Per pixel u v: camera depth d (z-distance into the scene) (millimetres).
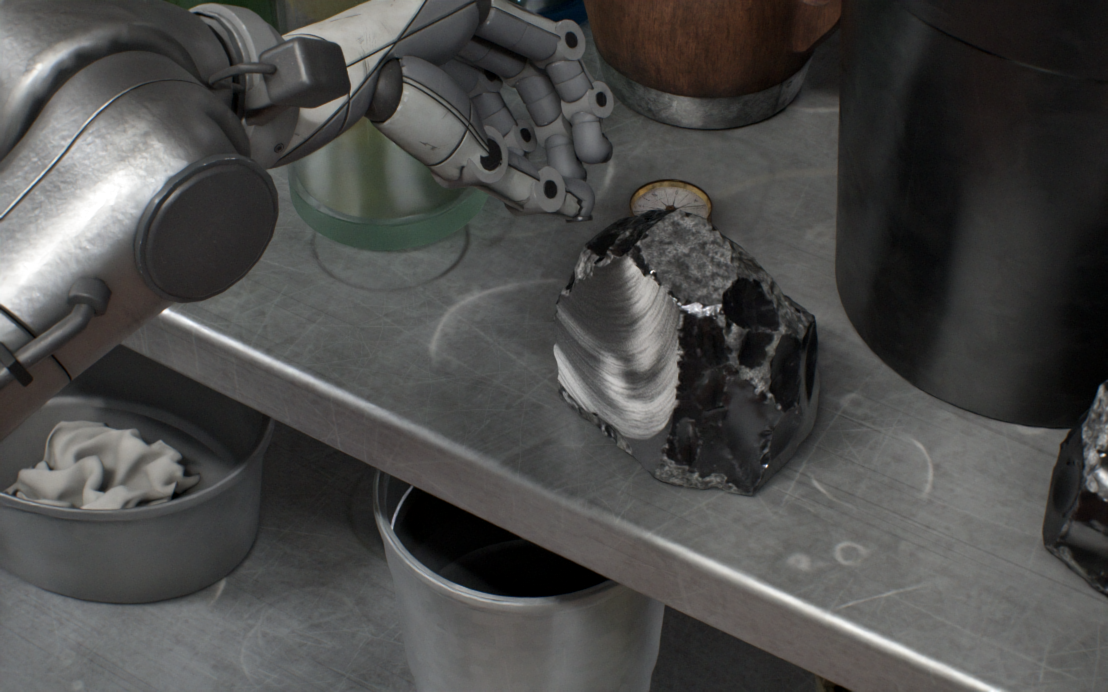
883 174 840
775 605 816
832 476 860
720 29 979
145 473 1746
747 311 811
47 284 593
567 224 983
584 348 860
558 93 829
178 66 636
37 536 1599
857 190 871
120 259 599
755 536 836
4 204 606
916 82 790
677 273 804
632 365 836
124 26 632
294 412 926
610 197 998
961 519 842
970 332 852
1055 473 815
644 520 843
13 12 636
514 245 972
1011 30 735
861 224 878
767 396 821
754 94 1019
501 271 958
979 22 742
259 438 1609
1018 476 859
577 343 863
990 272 824
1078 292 816
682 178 1009
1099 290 815
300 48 626
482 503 886
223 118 625
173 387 1786
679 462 842
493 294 947
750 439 835
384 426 892
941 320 859
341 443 919
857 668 811
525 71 836
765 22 982
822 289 948
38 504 1552
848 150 871
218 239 611
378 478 1300
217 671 1609
